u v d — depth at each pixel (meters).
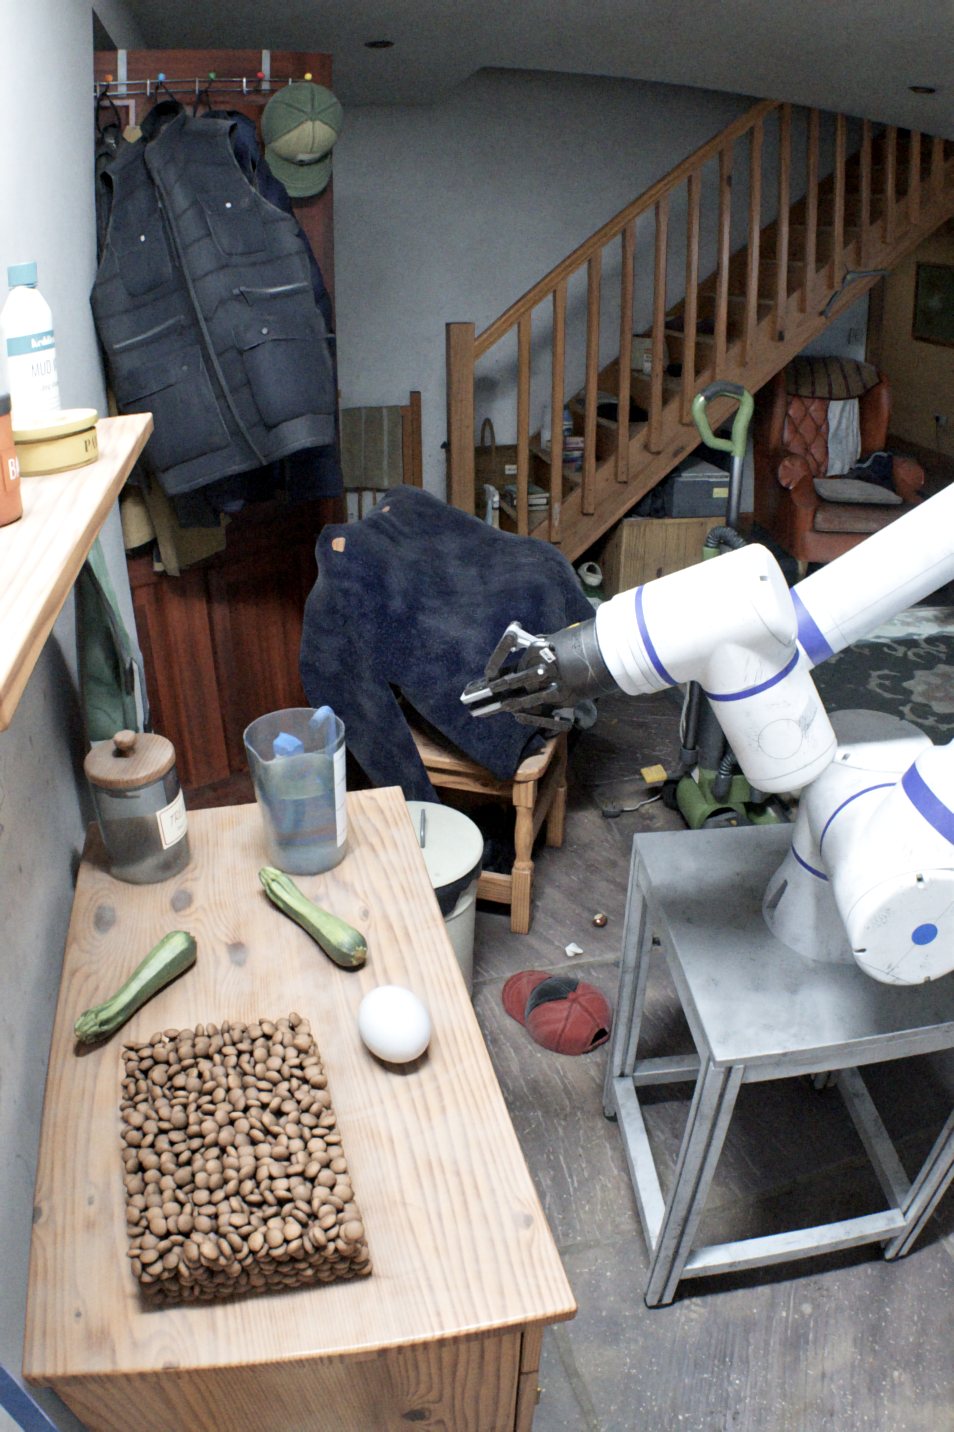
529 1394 0.697
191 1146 0.642
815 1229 1.294
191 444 1.574
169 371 1.531
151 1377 0.525
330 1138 0.660
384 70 2.780
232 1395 0.586
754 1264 1.271
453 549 2.030
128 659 1.134
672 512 3.851
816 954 1.145
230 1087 0.697
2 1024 0.735
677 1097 1.734
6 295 0.923
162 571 2.045
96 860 1.068
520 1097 1.745
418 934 0.967
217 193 1.438
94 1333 0.540
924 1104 1.662
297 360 1.504
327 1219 0.589
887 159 3.230
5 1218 0.617
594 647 0.878
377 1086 0.782
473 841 1.757
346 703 1.984
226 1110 0.677
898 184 3.706
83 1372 0.511
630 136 3.807
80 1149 0.695
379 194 3.709
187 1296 0.571
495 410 4.304
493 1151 0.720
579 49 2.464
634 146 3.835
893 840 0.903
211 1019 0.847
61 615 1.200
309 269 1.504
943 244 6.239
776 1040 1.027
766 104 3.017
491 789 2.035
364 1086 0.782
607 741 3.012
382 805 1.186
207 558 2.100
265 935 0.960
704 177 3.971
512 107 3.637
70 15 1.132
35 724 1.013
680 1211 1.158
